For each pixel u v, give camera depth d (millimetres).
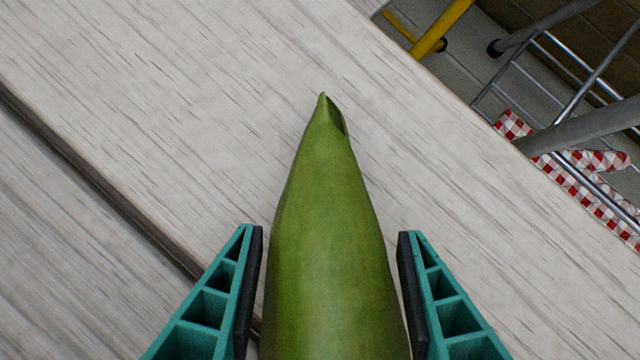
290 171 129
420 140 146
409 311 104
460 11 596
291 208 119
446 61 971
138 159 136
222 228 135
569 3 732
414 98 149
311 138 127
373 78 148
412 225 141
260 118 142
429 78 150
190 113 140
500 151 148
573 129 414
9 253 128
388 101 147
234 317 95
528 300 141
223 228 135
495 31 997
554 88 987
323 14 150
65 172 134
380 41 151
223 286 111
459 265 140
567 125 420
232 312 94
